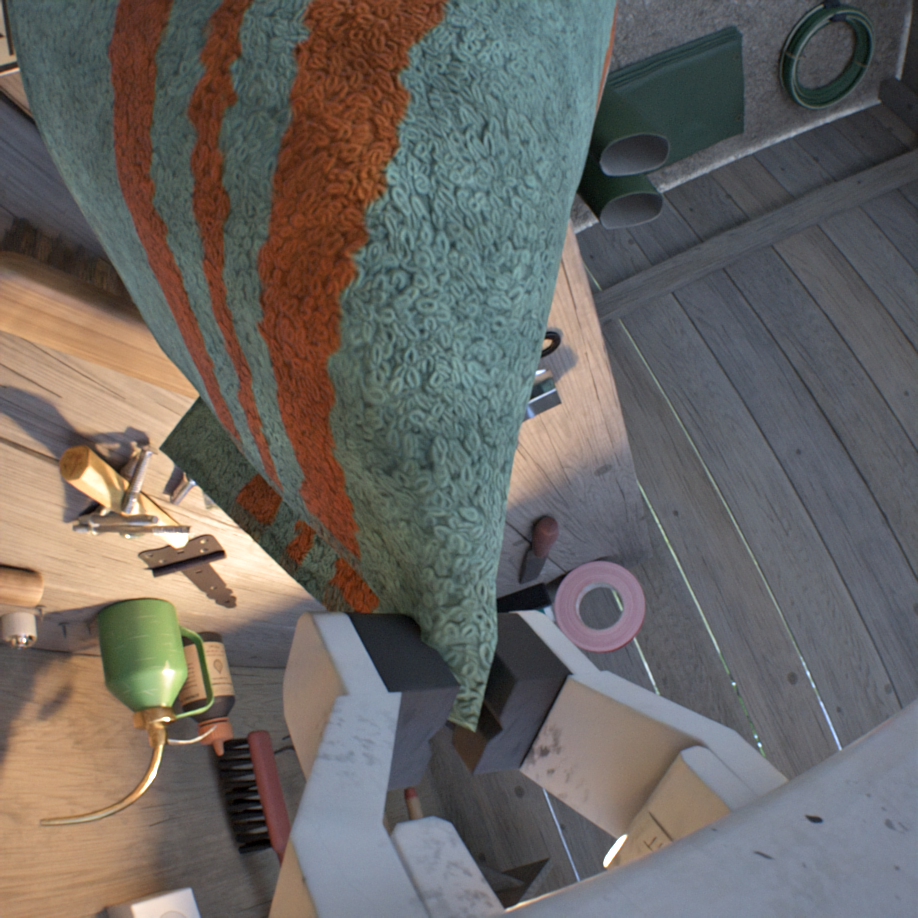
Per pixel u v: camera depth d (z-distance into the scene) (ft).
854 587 3.433
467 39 0.206
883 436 3.631
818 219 4.196
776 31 3.549
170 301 0.299
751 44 3.638
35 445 0.912
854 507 3.578
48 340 0.612
